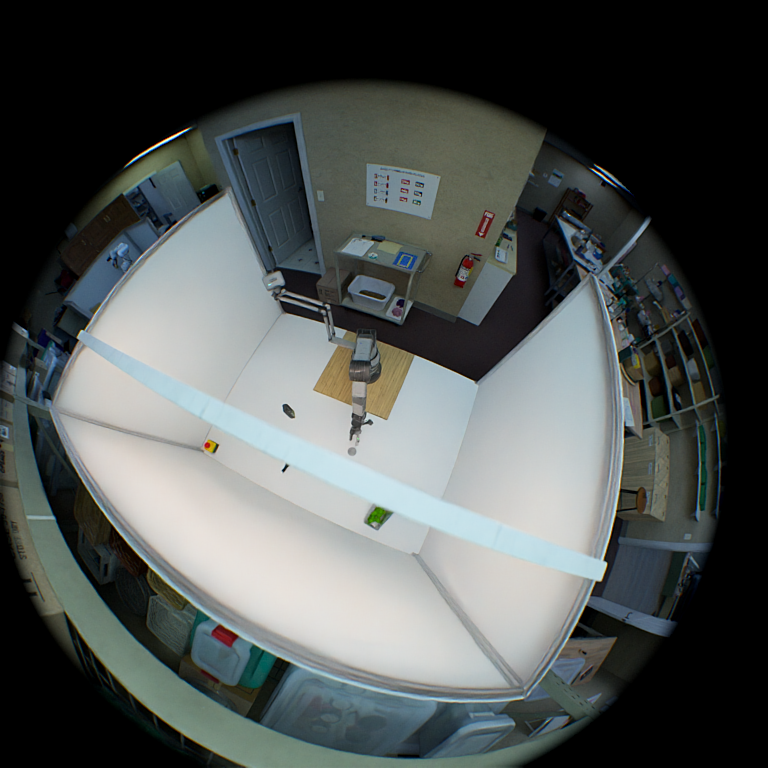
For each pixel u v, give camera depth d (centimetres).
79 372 40.8
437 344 233.1
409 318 240.7
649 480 140.7
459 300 206.0
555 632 23.8
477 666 29.4
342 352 138.8
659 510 120.0
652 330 155.8
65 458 66.3
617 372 31.0
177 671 47.1
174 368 86.5
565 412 49.0
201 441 126.7
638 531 151.1
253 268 100.7
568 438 45.2
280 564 49.4
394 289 213.0
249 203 156.9
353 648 29.2
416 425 130.1
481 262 151.5
